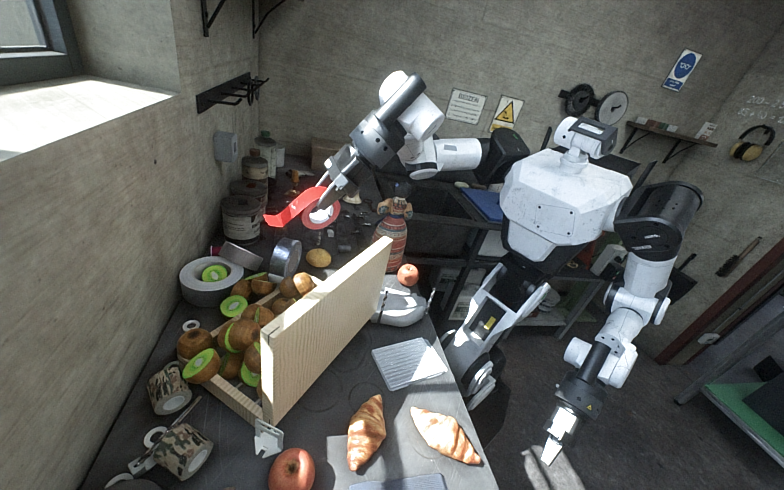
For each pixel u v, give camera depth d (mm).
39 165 309
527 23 1548
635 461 1570
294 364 442
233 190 937
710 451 1722
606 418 1754
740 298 1920
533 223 814
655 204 667
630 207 706
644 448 1645
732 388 1863
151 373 534
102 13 540
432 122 537
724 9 1687
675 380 2155
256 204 880
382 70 1546
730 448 1769
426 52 1537
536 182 773
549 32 1590
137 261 511
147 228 535
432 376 655
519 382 1834
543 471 1426
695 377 2230
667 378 2154
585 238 745
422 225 1462
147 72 597
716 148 2039
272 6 1330
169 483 417
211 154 851
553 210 757
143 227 521
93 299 408
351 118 1647
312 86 1529
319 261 872
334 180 560
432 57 1555
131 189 476
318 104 1579
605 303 872
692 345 2169
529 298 979
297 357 441
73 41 545
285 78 1488
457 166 870
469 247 1710
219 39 837
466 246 1717
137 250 508
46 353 338
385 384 617
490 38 1555
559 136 736
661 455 1632
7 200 279
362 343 691
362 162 569
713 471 1621
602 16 1594
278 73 1472
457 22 1490
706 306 2023
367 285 595
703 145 2108
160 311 613
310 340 458
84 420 411
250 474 445
